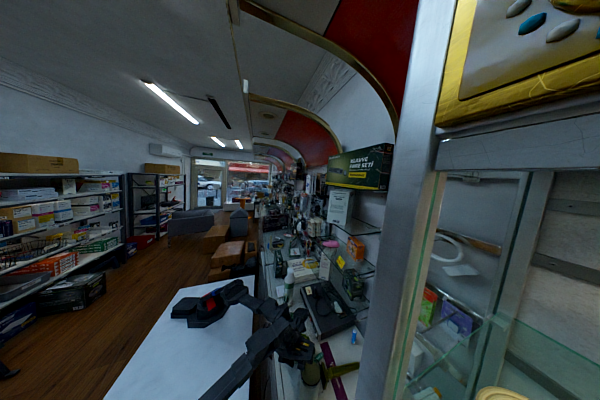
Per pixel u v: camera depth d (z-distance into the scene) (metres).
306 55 0.958
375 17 0.318
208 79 1.271
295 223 1.577
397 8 0.295
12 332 1.152
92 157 1.988
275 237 1.624
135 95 1.637
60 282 1.402
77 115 1.796
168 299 1.573
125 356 1.080
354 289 0.663
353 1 0.297
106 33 0.887
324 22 0.338
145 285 1.741
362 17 0.322
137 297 1.574
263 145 1.809
